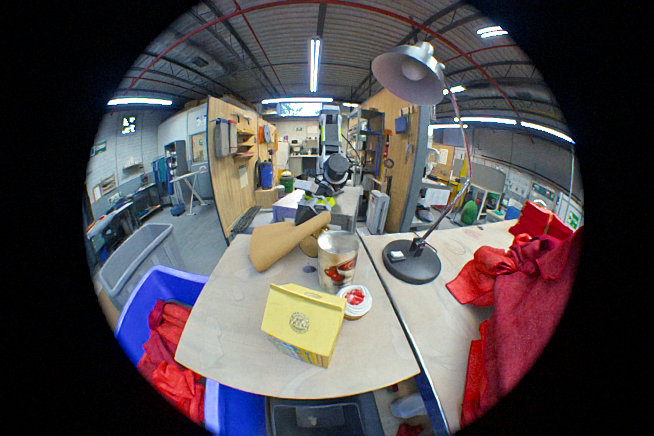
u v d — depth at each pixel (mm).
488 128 3249
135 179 1524
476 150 4268
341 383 124
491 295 173
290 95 4776
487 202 3751
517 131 1901
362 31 1257
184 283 401
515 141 2183
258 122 2484
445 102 3388
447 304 236
